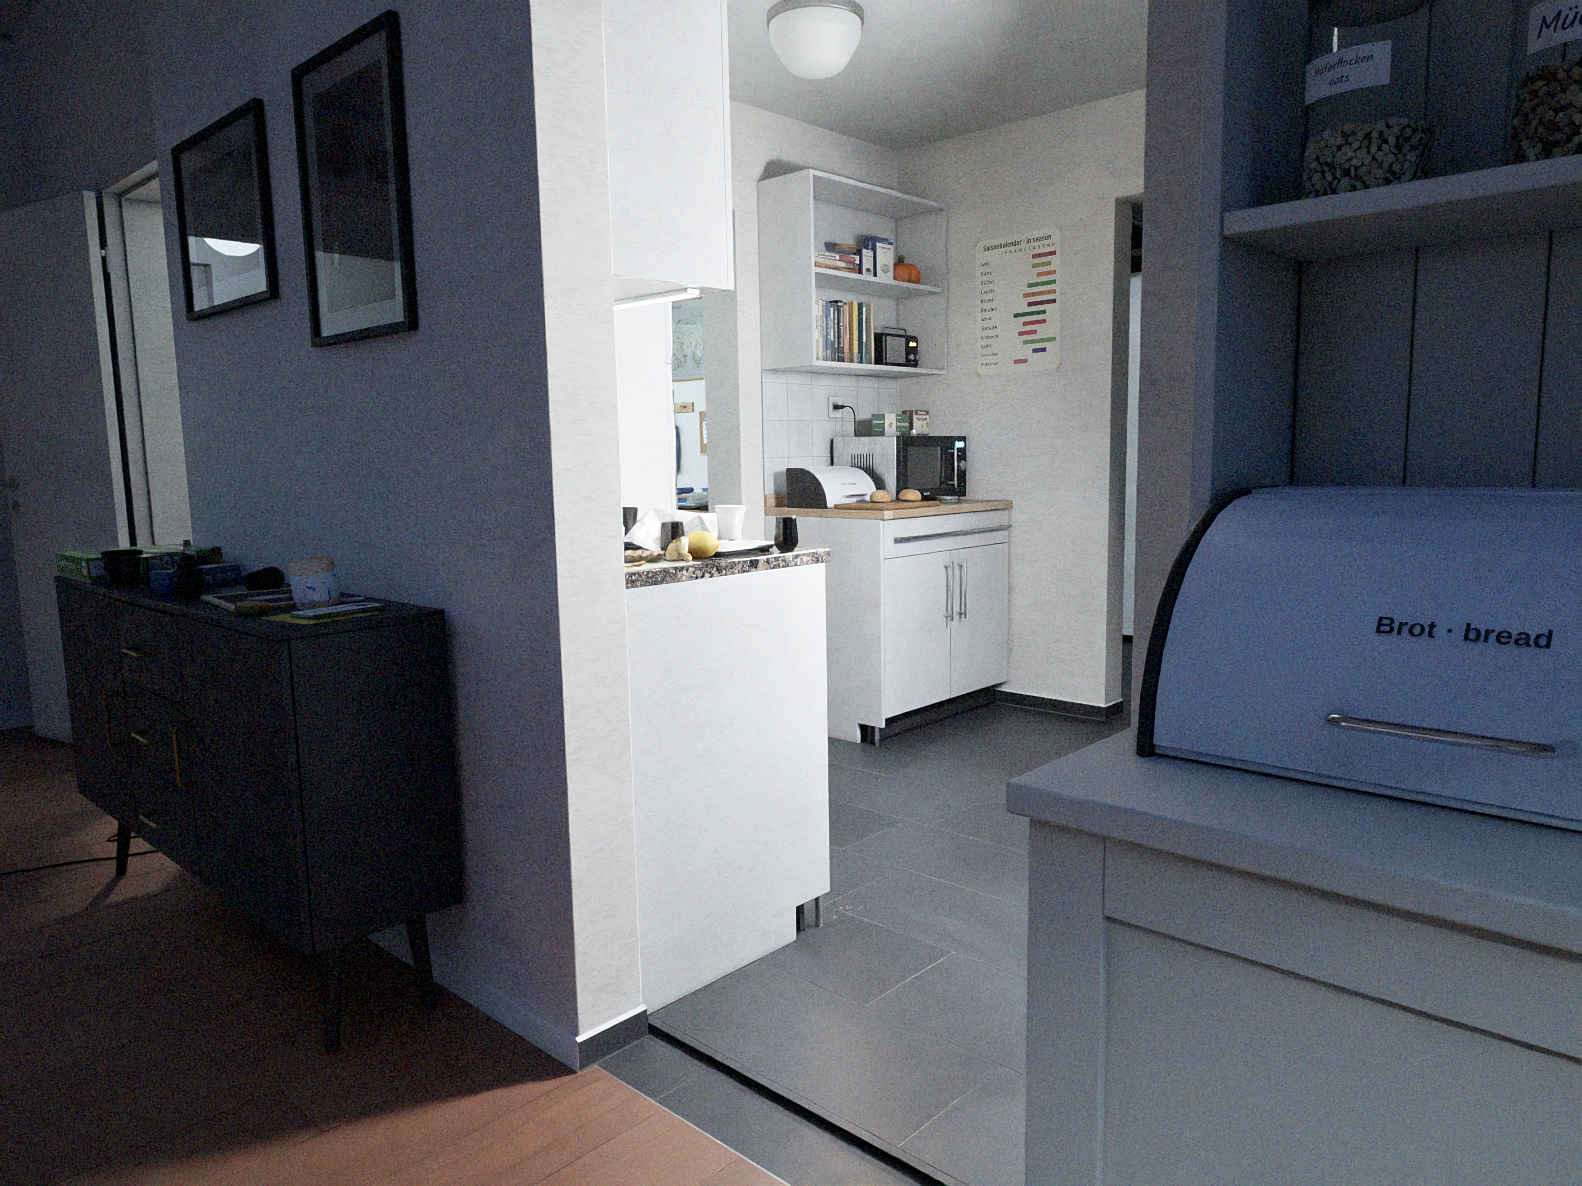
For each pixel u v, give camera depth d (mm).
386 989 2279
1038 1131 740
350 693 1955
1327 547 734
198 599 2301
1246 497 843
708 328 4274
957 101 4117
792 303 4115
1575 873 545
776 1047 2029
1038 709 4603
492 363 1910
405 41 1992
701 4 2056
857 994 2221
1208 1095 660
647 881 2127
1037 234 4371
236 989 2291
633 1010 2049
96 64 3757
